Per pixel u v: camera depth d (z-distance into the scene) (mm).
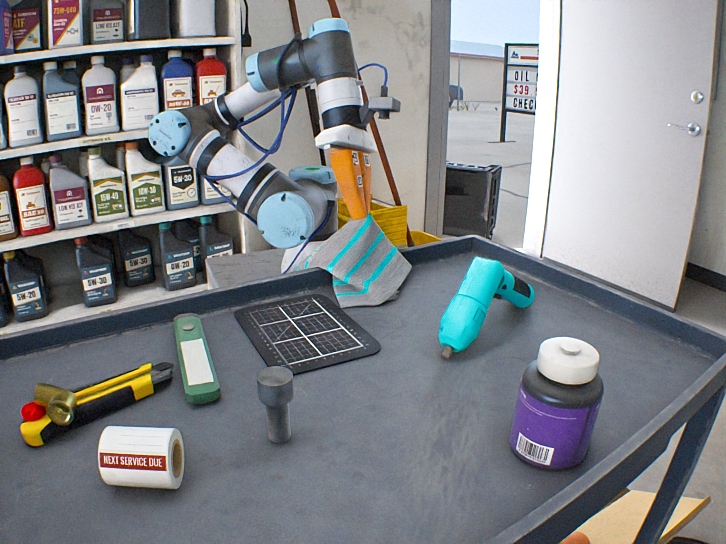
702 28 1942
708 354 550
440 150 2425
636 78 2334
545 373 385
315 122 1940
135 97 1405
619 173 2566
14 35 1231
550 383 385
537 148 3078
